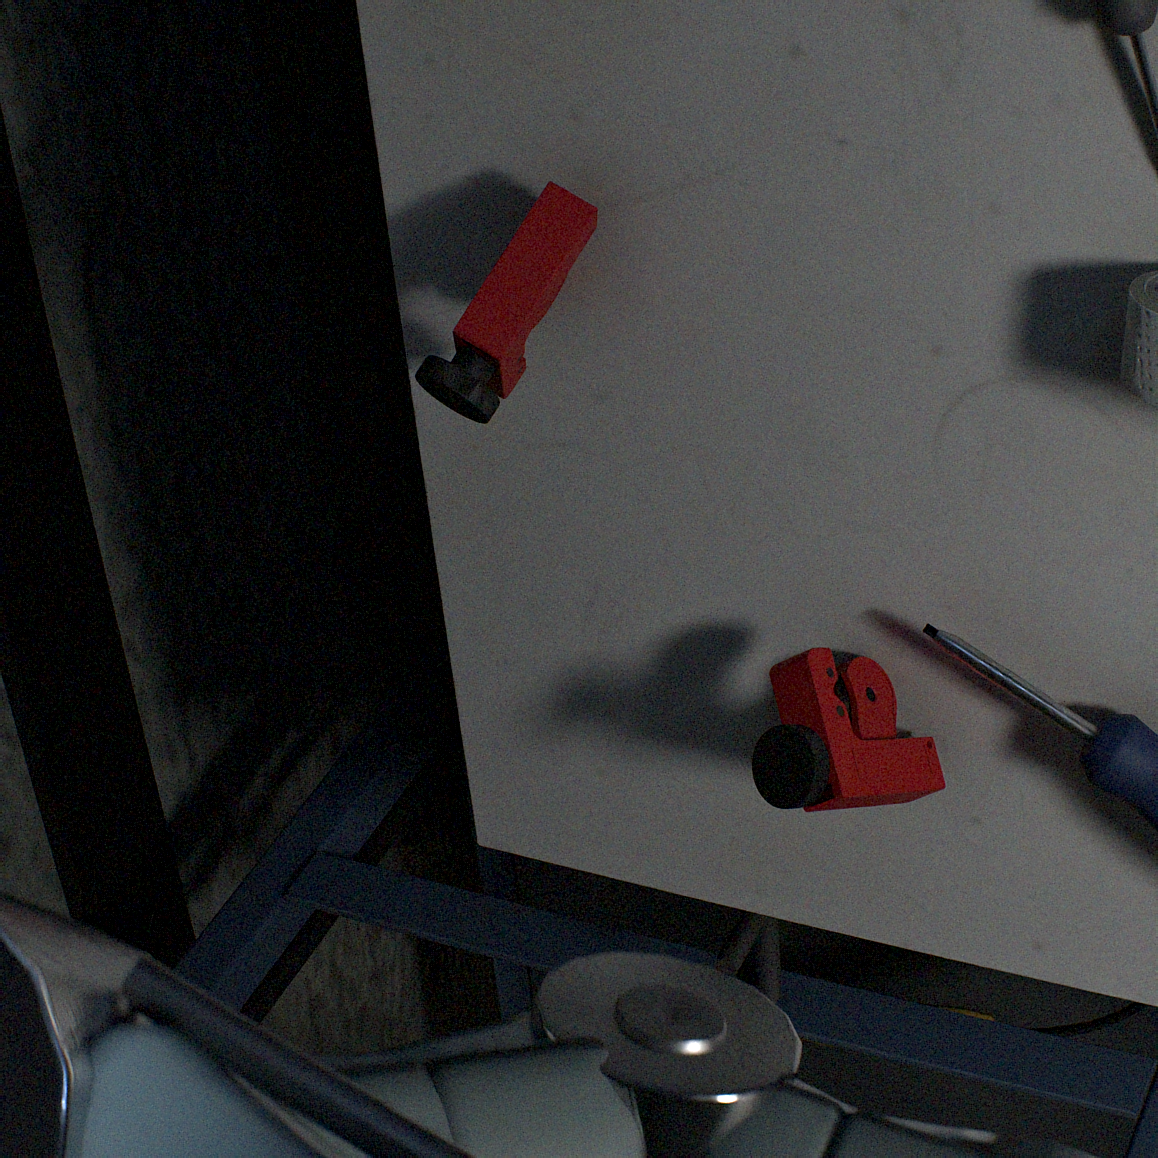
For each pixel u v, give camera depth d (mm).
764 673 789
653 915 1288
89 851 1101
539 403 766
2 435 989
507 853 1307
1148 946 783
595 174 709
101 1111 84
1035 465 699
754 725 803
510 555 808
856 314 697
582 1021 138
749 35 661
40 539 1026
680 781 832
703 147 688
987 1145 136
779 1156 134
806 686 735
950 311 683
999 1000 1213
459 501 804
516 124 711
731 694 800
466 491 800
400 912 1028
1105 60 619
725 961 908
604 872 874
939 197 664
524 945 1005
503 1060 132
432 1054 135
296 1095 89
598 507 780
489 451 786
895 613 752
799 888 837
